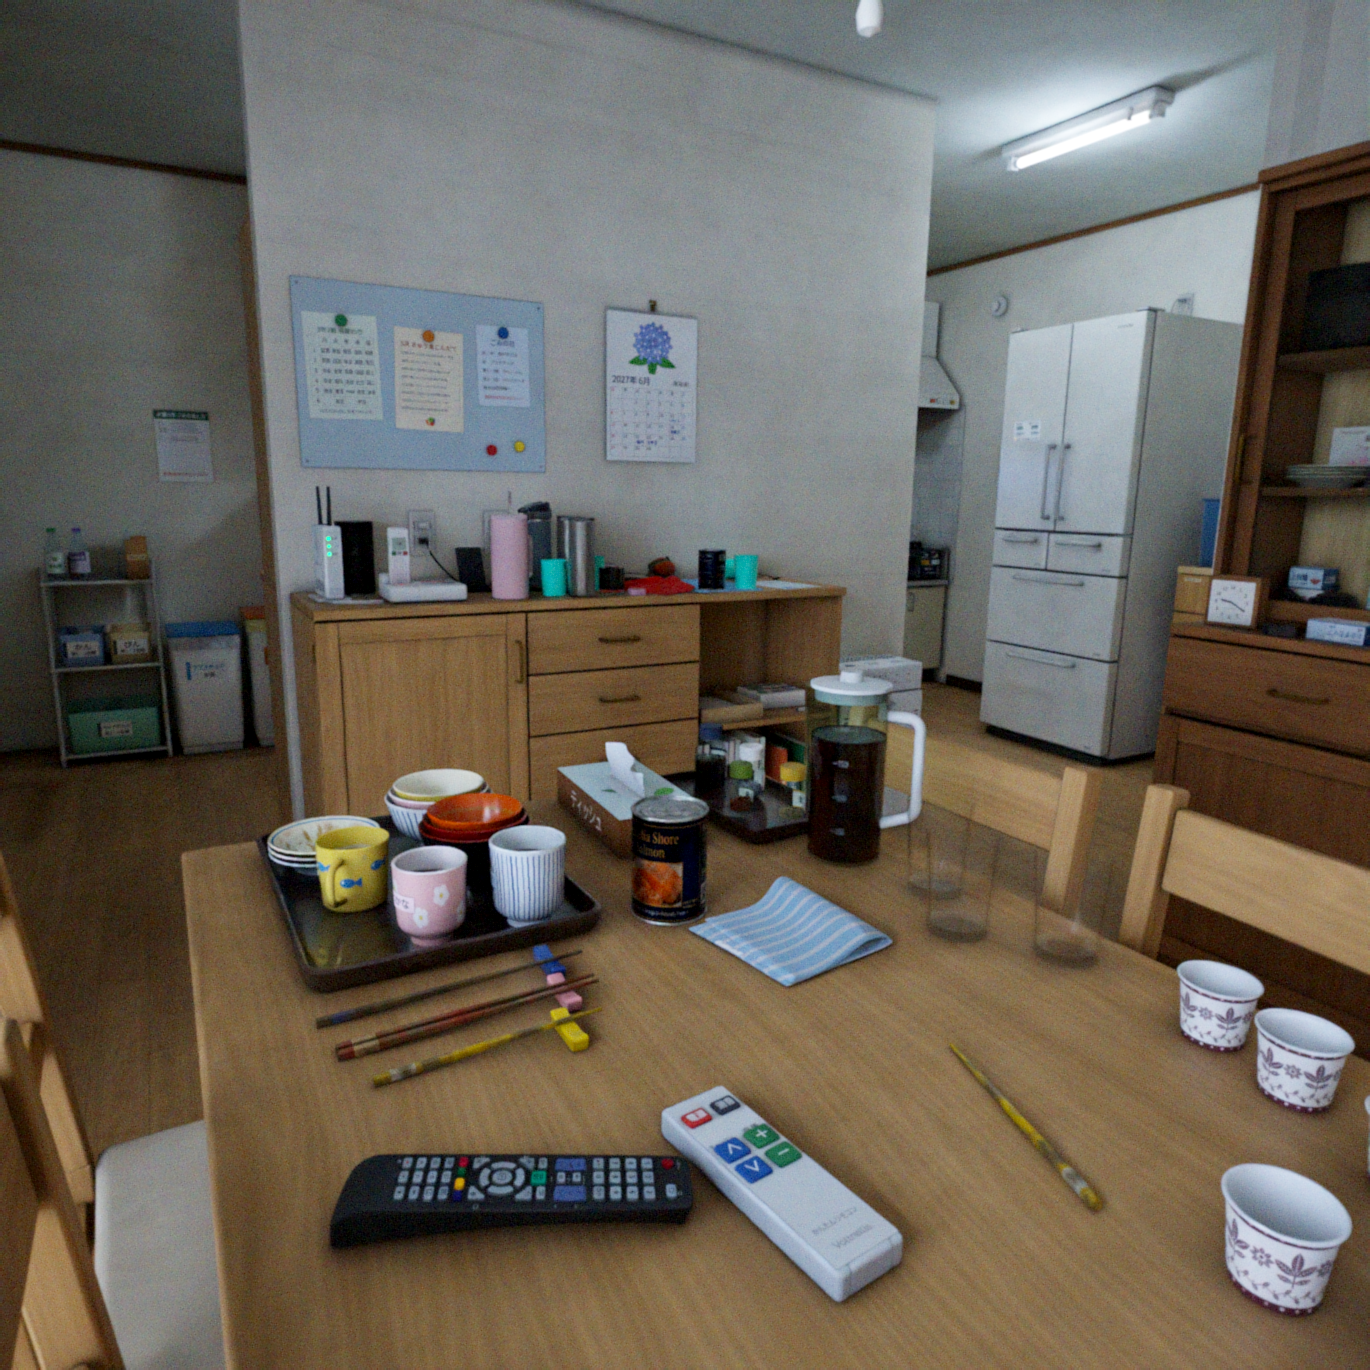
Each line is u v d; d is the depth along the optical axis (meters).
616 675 2.710
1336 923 0.926
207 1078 0.752
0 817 3.494
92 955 2.487
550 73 2.750
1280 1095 0.735
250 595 4.695
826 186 3.248
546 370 2.904
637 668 2.739
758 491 3.341
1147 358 3.984
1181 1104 0.736
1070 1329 0.536
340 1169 0.653
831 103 3.200
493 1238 0.595
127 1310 0.881
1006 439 4.625
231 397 4.499
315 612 2.293
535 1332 0.530
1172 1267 0.580
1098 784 1.160
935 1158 0.673
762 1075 0.765
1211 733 2.229
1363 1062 0.795
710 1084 0.753
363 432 2.681
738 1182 0.618
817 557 3.514
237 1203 0.621
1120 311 4.879
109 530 4.363
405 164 2.612
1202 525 4.136
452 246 2.709
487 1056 0.785
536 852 0.969
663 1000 0.875
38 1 2.784
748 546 3.363
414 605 2.422
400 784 1.221
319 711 2.347
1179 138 3.721
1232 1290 0.564
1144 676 4.359
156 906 2.780
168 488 4.445
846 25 2.858
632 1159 0.634
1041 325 5.311
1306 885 0.952
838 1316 0.543
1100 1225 0.613
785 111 3.125
